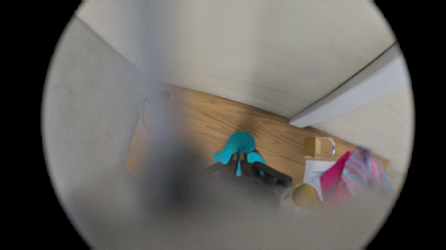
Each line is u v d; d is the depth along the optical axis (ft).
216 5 0.208
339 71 0.228
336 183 0.501
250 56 0.381
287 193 0.261
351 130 0.467
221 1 0.192
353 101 0.239
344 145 0.629
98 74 0.497
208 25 0.289
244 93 0.727
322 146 0.680
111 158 0.789
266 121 0.825
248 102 0.853
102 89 0.579
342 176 0.488
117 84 0.718
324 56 0.221
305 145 0.698
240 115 0.874
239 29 0.275
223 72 0.569
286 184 0.260
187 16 0.261
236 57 0.416
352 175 0.436
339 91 0.272
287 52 0.287
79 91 0.371
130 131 1.027
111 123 0.755
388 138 0.246
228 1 0.189
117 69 0.661
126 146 0.996
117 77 0.693
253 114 0.859
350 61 0.173
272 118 0.823
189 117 0.949
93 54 0.386
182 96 1.031
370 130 0.333
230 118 0.881
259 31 0.257
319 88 0.355
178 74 0.790
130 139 1.045
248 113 0.868
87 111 0.478
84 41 0.268
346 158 0.581
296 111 0.647
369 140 0.410
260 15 0.204
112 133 0.783
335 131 0.608
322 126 0.651
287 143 0.749
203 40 0.369
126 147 0.997
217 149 0.829
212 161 0.809
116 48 0.548
